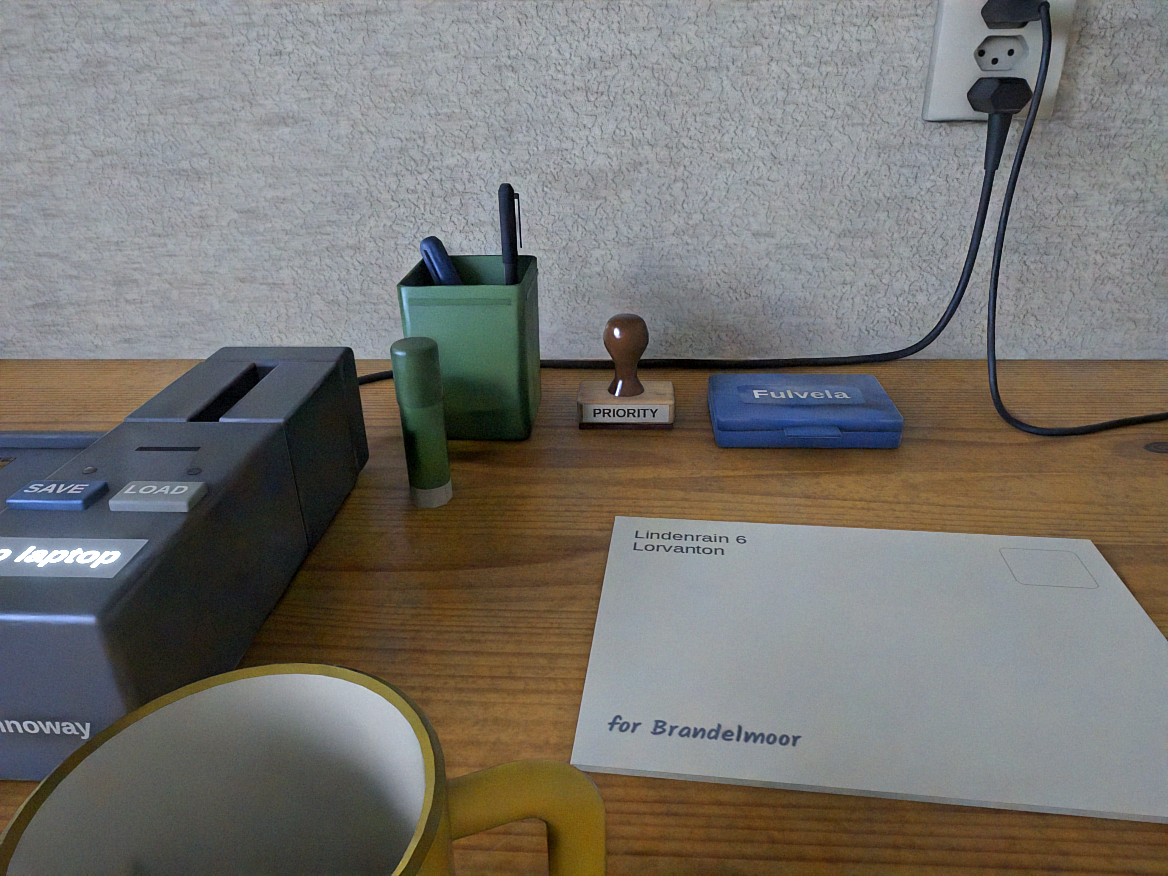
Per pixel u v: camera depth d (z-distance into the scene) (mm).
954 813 262
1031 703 300
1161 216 590
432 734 171
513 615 358
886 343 644
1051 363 610
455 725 301
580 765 280
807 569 378
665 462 483
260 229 635
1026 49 541
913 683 311
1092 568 374
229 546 318
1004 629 337
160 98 597
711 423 529
